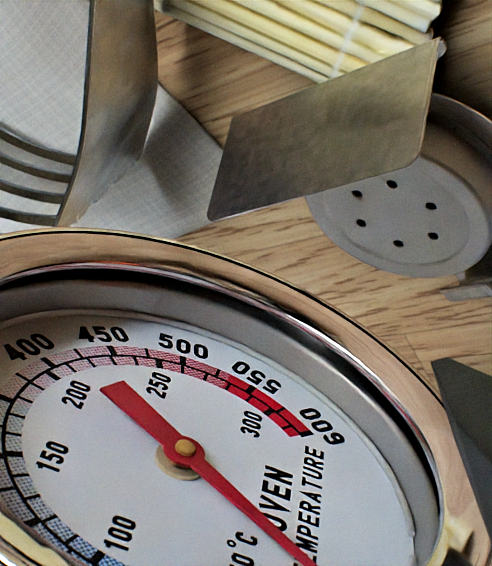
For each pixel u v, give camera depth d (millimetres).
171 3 263
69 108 320
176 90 295
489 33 238
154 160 316
